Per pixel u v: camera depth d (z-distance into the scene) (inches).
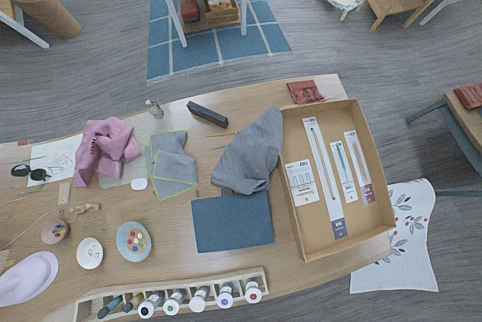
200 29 66.98
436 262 53.80
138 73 69.78
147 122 26.62
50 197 24.07
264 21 75.92
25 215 23.47
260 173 23.49
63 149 25.80
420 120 66.10
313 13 78.53
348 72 70.24
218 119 24.51
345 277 53.26
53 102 67.43
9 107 66.68
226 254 22.88
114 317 18.96
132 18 78.22
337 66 70.76
